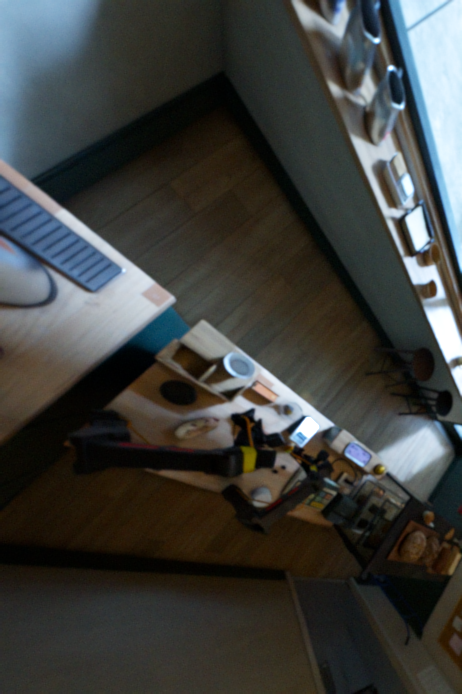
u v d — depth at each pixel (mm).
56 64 652
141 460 433
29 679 775
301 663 1438
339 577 2746
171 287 1163
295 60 839
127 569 1291
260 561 1966
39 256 509
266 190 1297
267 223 1342
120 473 1237
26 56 606
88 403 827
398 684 1859
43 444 800
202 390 769
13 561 1018
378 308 1776
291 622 1681
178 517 1473
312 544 2305
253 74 952
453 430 3266
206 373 692
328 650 1732
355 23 594
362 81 690
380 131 761
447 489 3558
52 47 626
